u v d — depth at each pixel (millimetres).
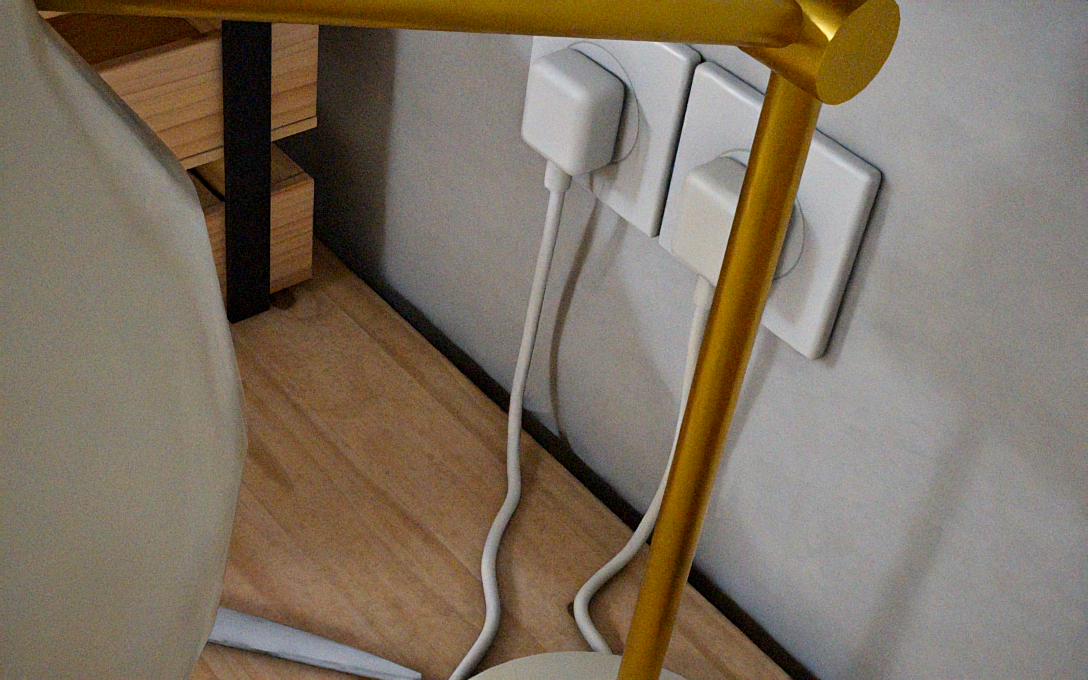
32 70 182
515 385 690
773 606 639
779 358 581
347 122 771
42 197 175
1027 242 472
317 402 710
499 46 649
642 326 641
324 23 234
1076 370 475
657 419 656
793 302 551
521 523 667
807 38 317
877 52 329
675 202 582
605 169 608
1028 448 501
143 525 184
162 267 189
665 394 645
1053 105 448
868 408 553
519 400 691
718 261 537
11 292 167
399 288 791
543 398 721
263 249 728
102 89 202
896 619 582
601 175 611
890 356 535
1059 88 444
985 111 467
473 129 686
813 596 616
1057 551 508
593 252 649
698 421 402
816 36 315
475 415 715
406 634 614
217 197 806
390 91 729
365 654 595
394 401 716
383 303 770
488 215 701
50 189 176
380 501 667
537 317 668
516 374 688
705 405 397
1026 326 484
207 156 679
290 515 655
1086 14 429
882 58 331
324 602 622
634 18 280
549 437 729
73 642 175
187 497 193
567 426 713
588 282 659
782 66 326
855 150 514
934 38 472
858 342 545
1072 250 461
